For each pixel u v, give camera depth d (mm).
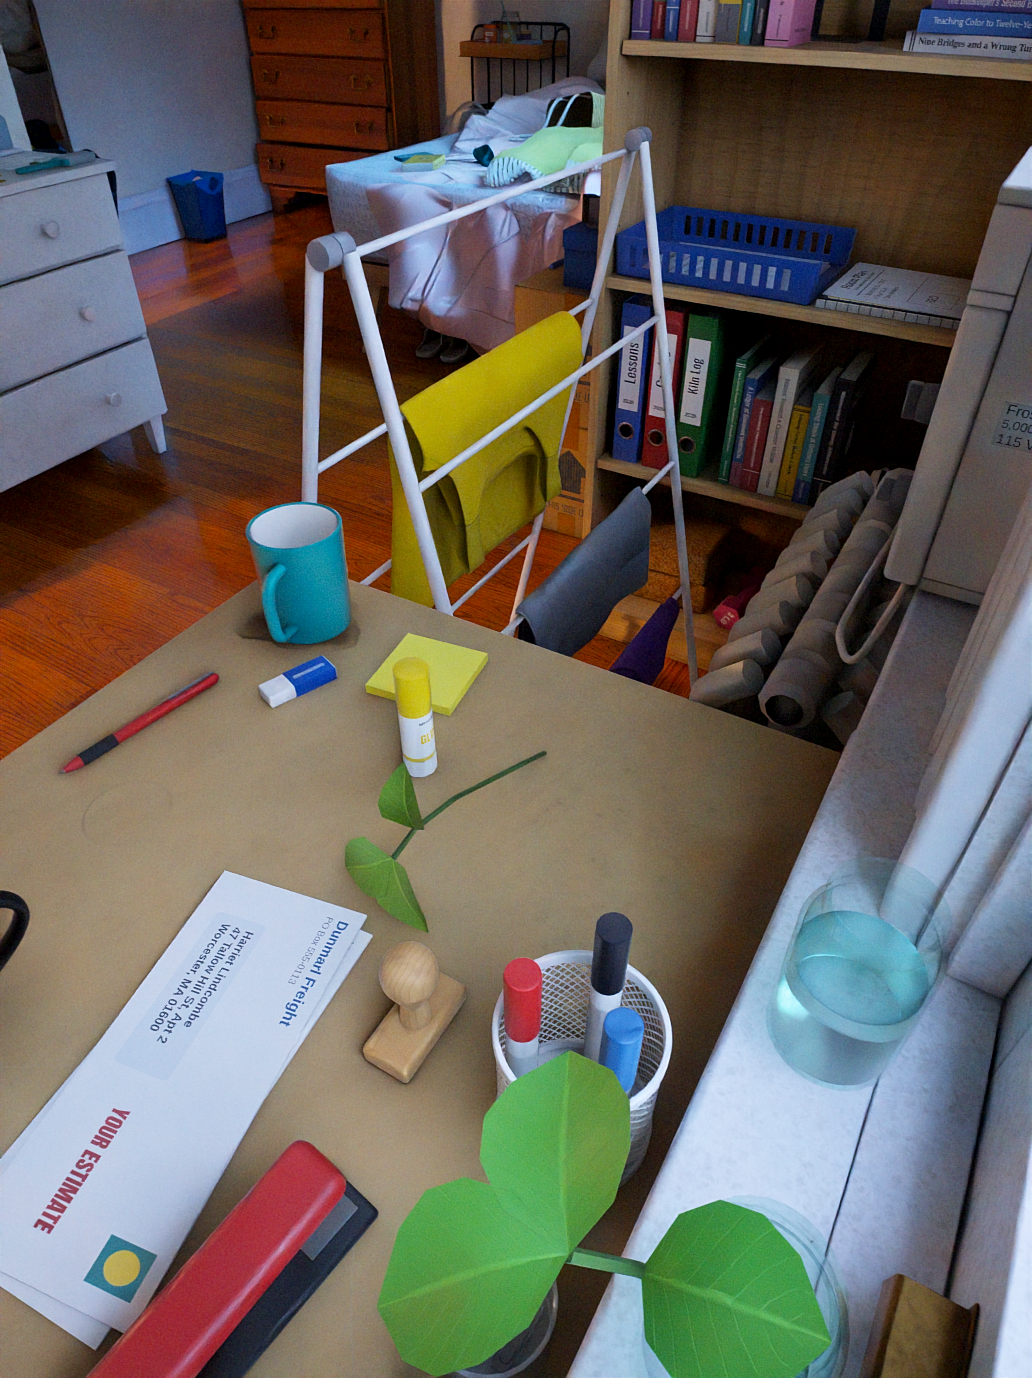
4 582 2191
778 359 1590
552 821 624
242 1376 379
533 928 557
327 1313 400
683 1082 482
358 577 2194
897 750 551
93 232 2256
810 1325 196
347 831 618
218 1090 476
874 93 1400
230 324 3631
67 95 3935
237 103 4720
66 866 596
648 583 1924
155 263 4340
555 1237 208
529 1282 201
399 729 697
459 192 2754
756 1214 208
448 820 626
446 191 2774
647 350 1580
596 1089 224
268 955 539
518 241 2754
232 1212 383
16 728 1786
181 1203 432
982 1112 389
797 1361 191
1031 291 574
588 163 1106
